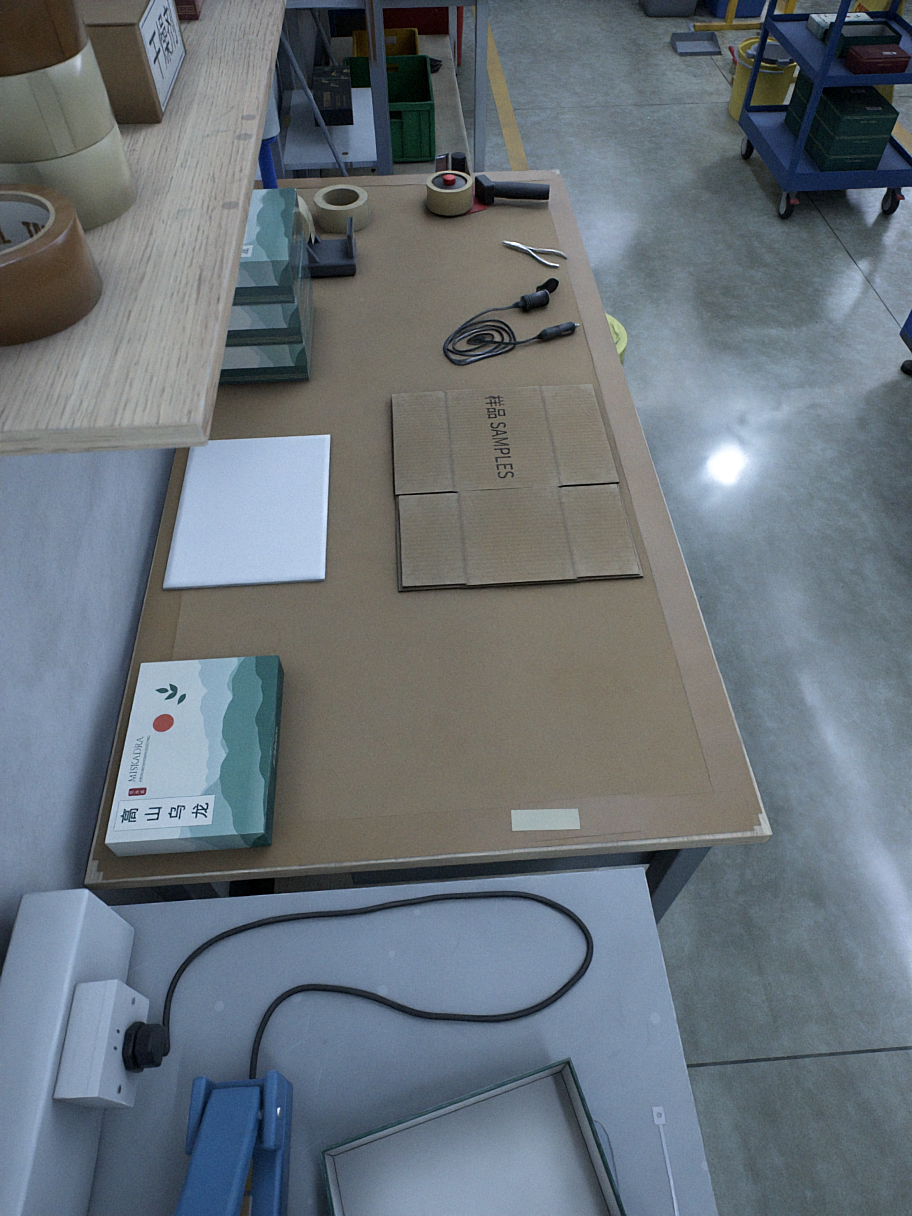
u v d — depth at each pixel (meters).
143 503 1.132
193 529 1.137
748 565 2.148
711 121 3.852
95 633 0.942
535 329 1.440
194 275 0.517
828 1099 1.402
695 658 1.006
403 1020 0.758
